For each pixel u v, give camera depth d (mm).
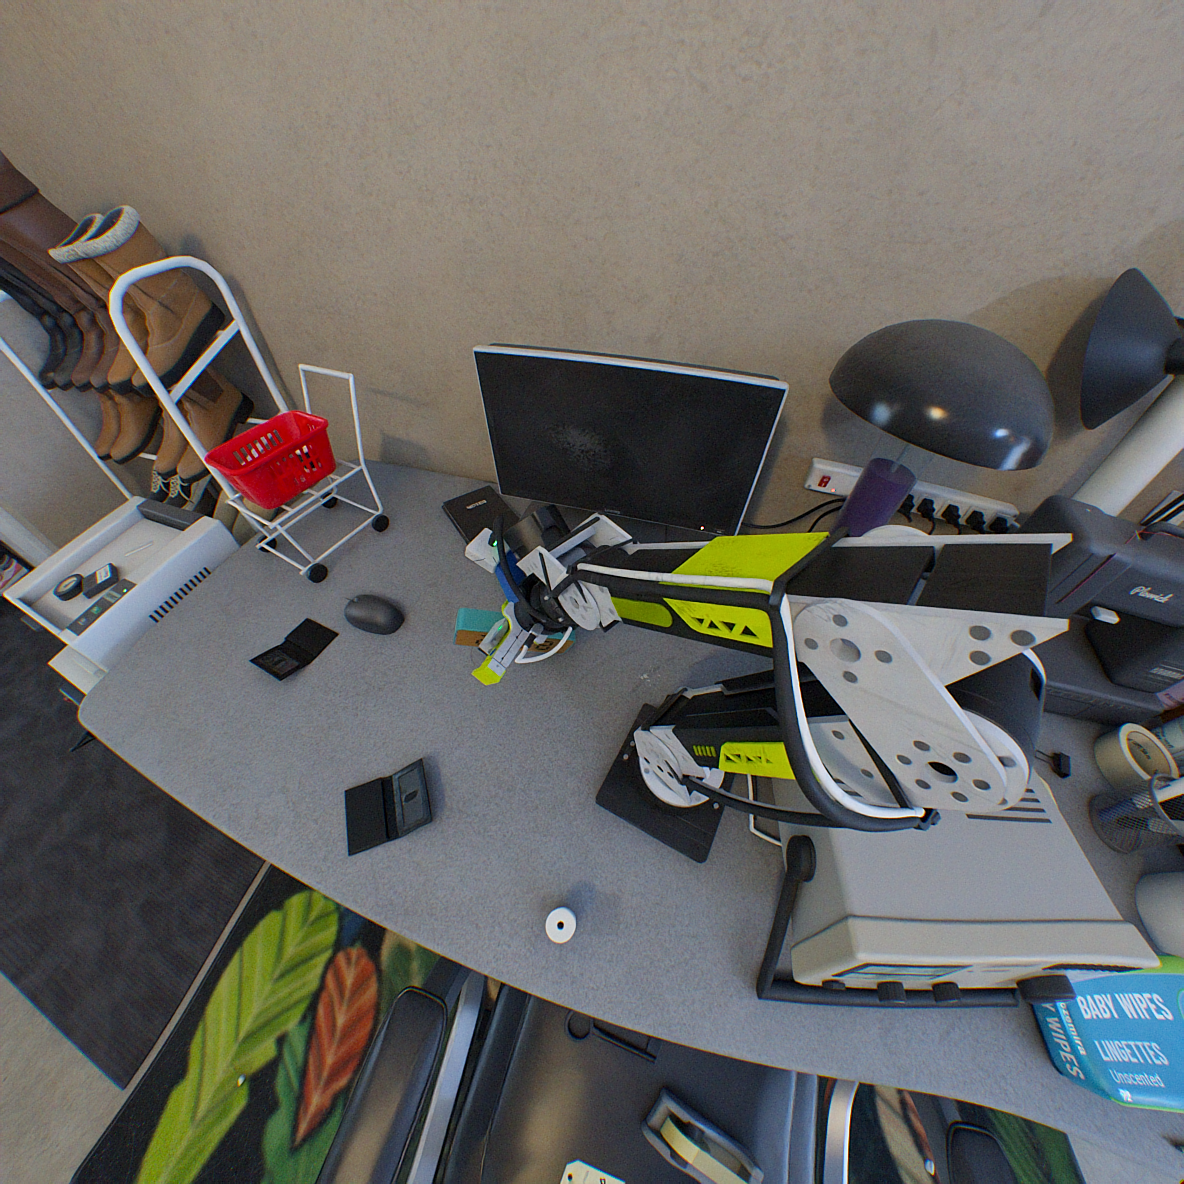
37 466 824
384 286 650
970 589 119
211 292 739
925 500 608
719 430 500
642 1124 394
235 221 610
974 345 313
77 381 688
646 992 333
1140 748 447
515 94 413
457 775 469
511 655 414
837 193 406
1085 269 356
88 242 471
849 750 175
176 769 444
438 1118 424
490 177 493
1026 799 316
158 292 590
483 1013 577
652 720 361
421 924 364
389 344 735
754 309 530
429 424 857
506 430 583
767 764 227
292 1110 601
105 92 474
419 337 708
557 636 517
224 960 772
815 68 325
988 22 258
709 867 408
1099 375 343
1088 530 364
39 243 509
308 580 675
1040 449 310
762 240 467
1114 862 372
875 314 485
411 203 539
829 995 312
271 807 428
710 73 356
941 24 268
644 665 580
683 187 450
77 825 916
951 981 253
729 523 604
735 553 220
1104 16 239
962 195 361
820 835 316
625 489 608
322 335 757
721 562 217
